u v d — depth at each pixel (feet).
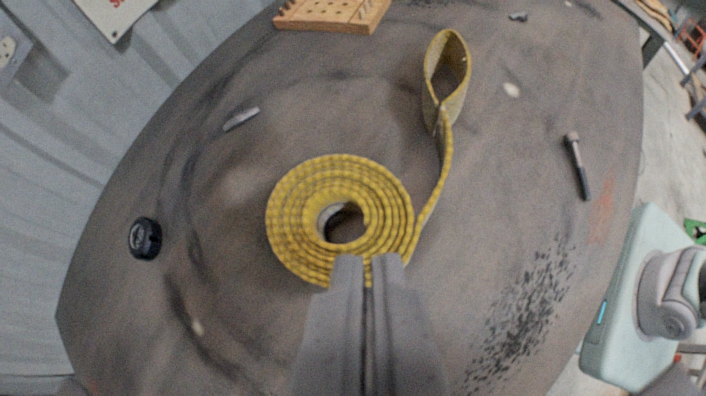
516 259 0.654
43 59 0.434
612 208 0.643
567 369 2.532
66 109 0.685
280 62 1.002
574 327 0.557
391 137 0.818
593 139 0.728
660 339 0.777
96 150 0.938
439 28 0.966
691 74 2.938
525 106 0.801
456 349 0.602
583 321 0.556
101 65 0.756
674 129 3.305
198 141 0.928
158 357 0.666
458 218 0.714
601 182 0.677
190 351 0.669
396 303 0.224
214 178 0.859
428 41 0.943
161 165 0.925
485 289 0.643
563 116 0.771
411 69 0.901
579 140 0.735
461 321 0.625
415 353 0.167
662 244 0.981
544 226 0.669
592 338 1.074
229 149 0.889
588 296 0.577
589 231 0.638
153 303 0.736
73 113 0.734
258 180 0.830
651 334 0.768
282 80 0.962
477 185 0.736
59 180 0.789
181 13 0.970
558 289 0.605
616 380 0.799
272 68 0.997
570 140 0.691
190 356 0.663
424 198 0.744
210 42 1.239
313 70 0.957
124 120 1.048
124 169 0.969
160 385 0.627
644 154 3.305
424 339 0.181
